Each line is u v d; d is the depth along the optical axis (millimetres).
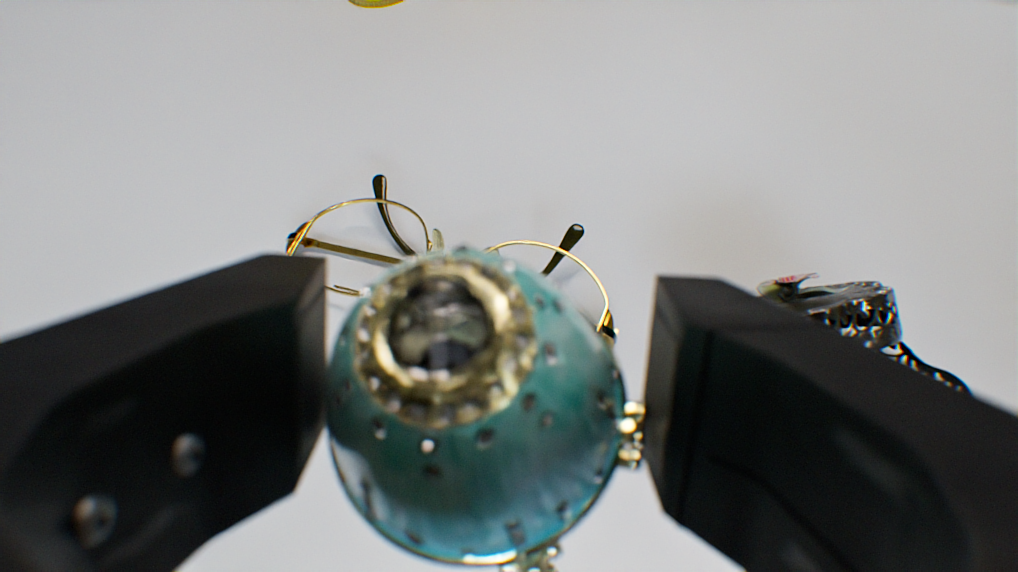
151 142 430
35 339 79
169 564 86
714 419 94
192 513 89
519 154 421
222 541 281
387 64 477
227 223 388
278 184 406
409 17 512
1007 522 57
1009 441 69
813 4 519
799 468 82
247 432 94
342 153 422
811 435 80
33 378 71
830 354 87
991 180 404
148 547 82
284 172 412
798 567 83
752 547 91
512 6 520
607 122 438
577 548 278
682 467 99
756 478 89
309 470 299
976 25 500
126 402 76
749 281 360
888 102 448
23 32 504
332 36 498
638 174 409
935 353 333
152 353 79
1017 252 371
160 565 84
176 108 450
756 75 466
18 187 406
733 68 471
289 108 449
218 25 508
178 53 487
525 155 420
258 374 94
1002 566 52
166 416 82
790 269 365
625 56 481
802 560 82
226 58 483
